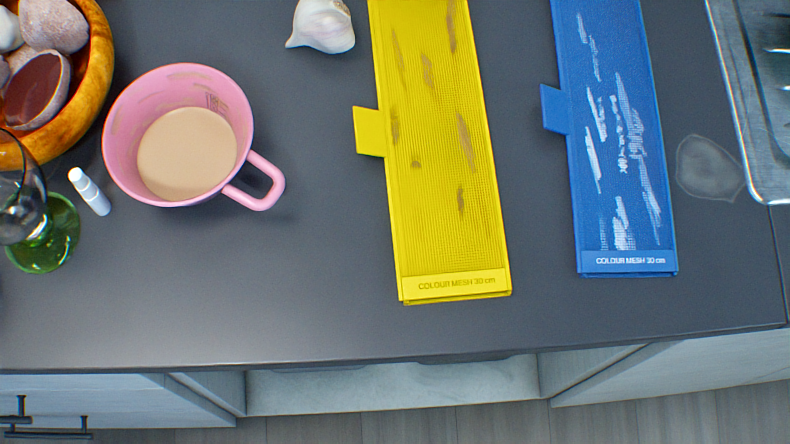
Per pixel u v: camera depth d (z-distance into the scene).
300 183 0.733
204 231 0.718
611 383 1.183
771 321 0.705
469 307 0.704
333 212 0.726
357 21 0.783
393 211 0.714
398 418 1.579
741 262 0.721
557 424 1.580
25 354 0.682
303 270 0.710
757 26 0.803
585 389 1.250
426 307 0.703
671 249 0.714
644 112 0.749
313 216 0.724
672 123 0.760
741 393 1.601
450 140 0.735
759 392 1.602
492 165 0.728
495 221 0.725
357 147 0.713
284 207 0.726
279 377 1.480
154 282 0.704
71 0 0.726
